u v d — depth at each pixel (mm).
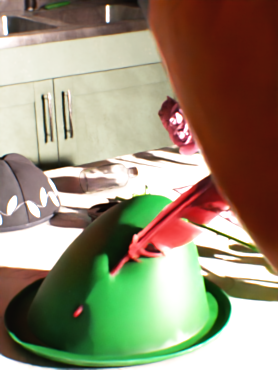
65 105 2870
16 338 863
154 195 885
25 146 2844
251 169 338
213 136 355
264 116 328
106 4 3427
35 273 1030
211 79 351
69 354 837
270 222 339
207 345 850
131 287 832
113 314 829
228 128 345
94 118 2951
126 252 846
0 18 3198
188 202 824
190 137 1287
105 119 2975
